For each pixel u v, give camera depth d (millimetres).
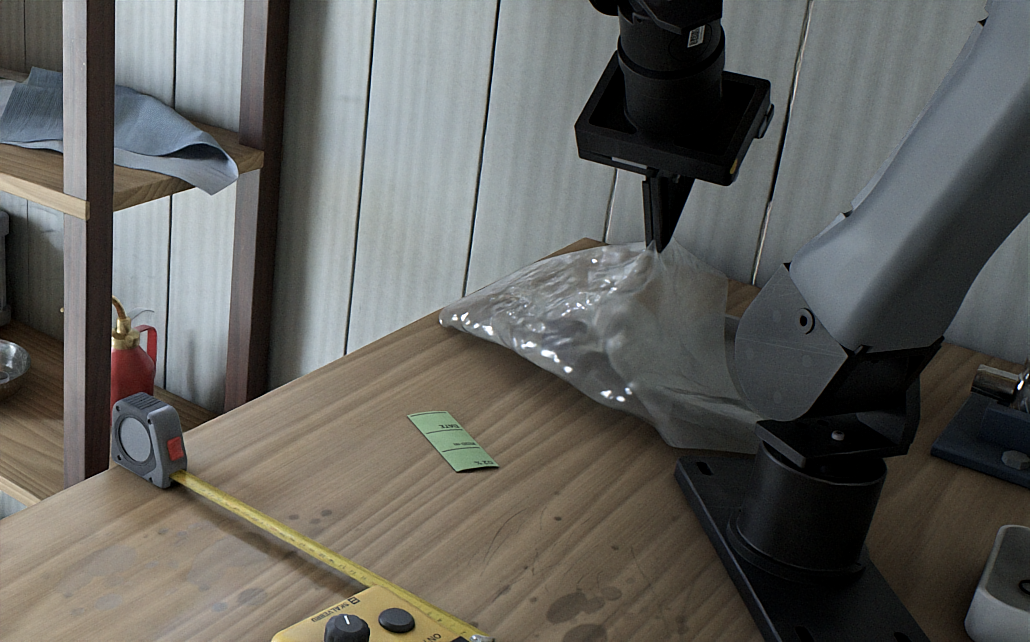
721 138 700
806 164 908
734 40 926
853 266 507
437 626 518
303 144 1312
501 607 576
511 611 572
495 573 601
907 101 837
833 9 860
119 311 1462
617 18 999
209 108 1405
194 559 623
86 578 611
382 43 1197
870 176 872
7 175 1238
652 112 695
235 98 1370
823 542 554
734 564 581
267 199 1334
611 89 749
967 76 440
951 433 694
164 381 1600
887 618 532
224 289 1468
